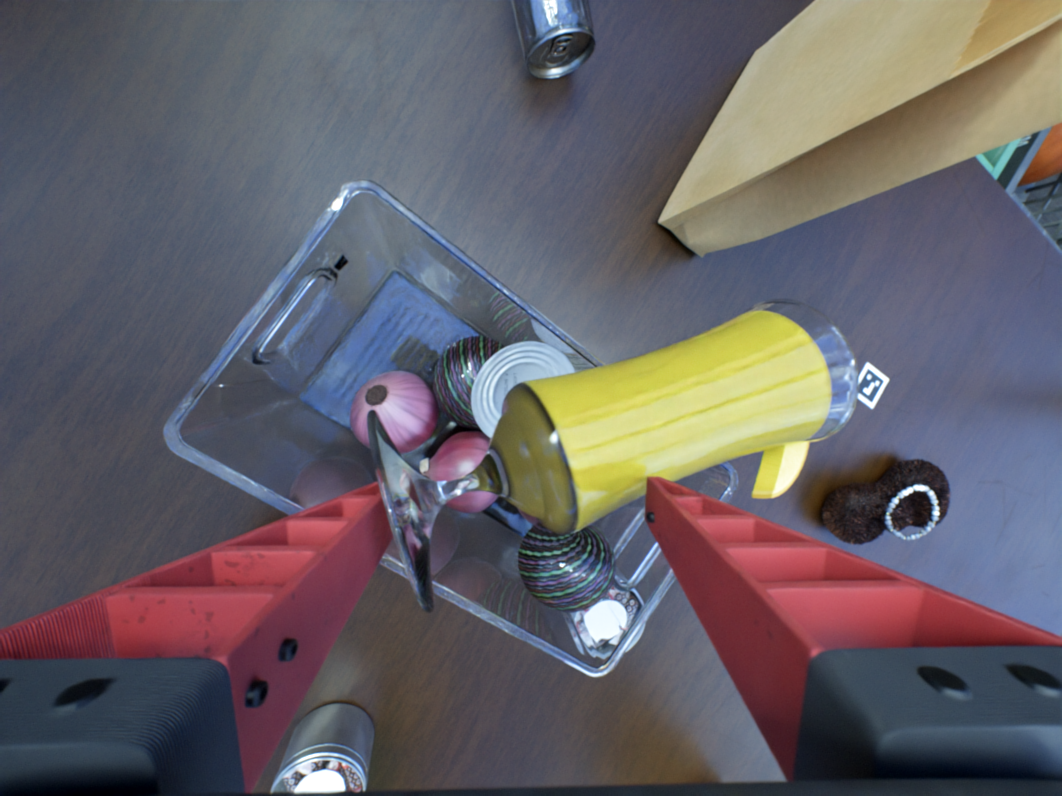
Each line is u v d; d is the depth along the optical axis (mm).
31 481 331
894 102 206
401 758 428
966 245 516
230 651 58
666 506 119
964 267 520
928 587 75
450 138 370
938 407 537
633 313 428
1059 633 648
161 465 350
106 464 341
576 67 377
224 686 56
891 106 206
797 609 75
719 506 115
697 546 98
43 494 333
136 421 342
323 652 84
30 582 338
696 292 441
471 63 367
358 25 344
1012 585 610
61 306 322
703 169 379
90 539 344
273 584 88
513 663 444
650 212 420
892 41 229
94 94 312
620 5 390
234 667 58
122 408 339
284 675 71
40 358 323
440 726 434
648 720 492
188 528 360
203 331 345
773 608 68
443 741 436
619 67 396
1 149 304
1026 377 567
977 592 595
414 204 370
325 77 344
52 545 339
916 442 536
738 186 319
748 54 424
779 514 500
